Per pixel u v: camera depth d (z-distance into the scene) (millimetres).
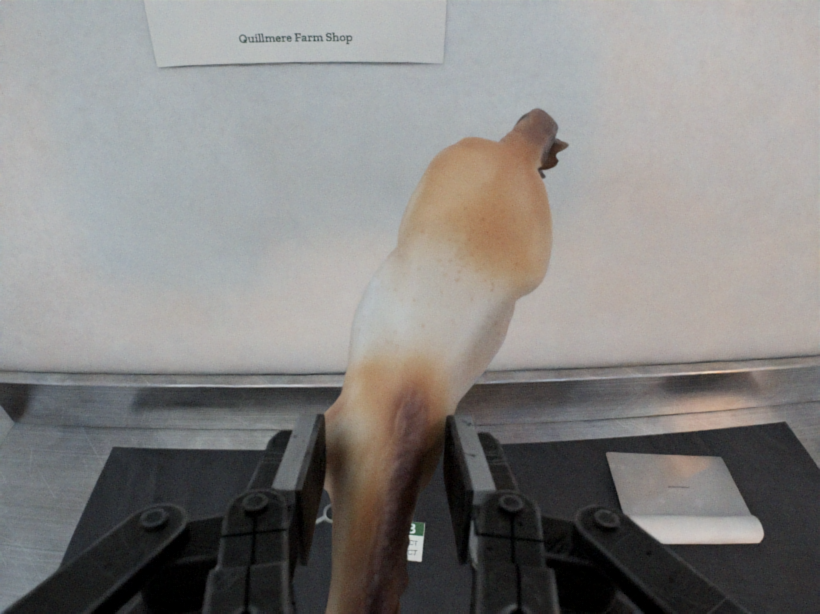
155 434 520
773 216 417
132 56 301
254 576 64
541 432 548
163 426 523
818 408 578
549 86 336
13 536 400
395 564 106
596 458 518
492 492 95
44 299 424
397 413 127
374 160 364
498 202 134
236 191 372
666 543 427
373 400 131
